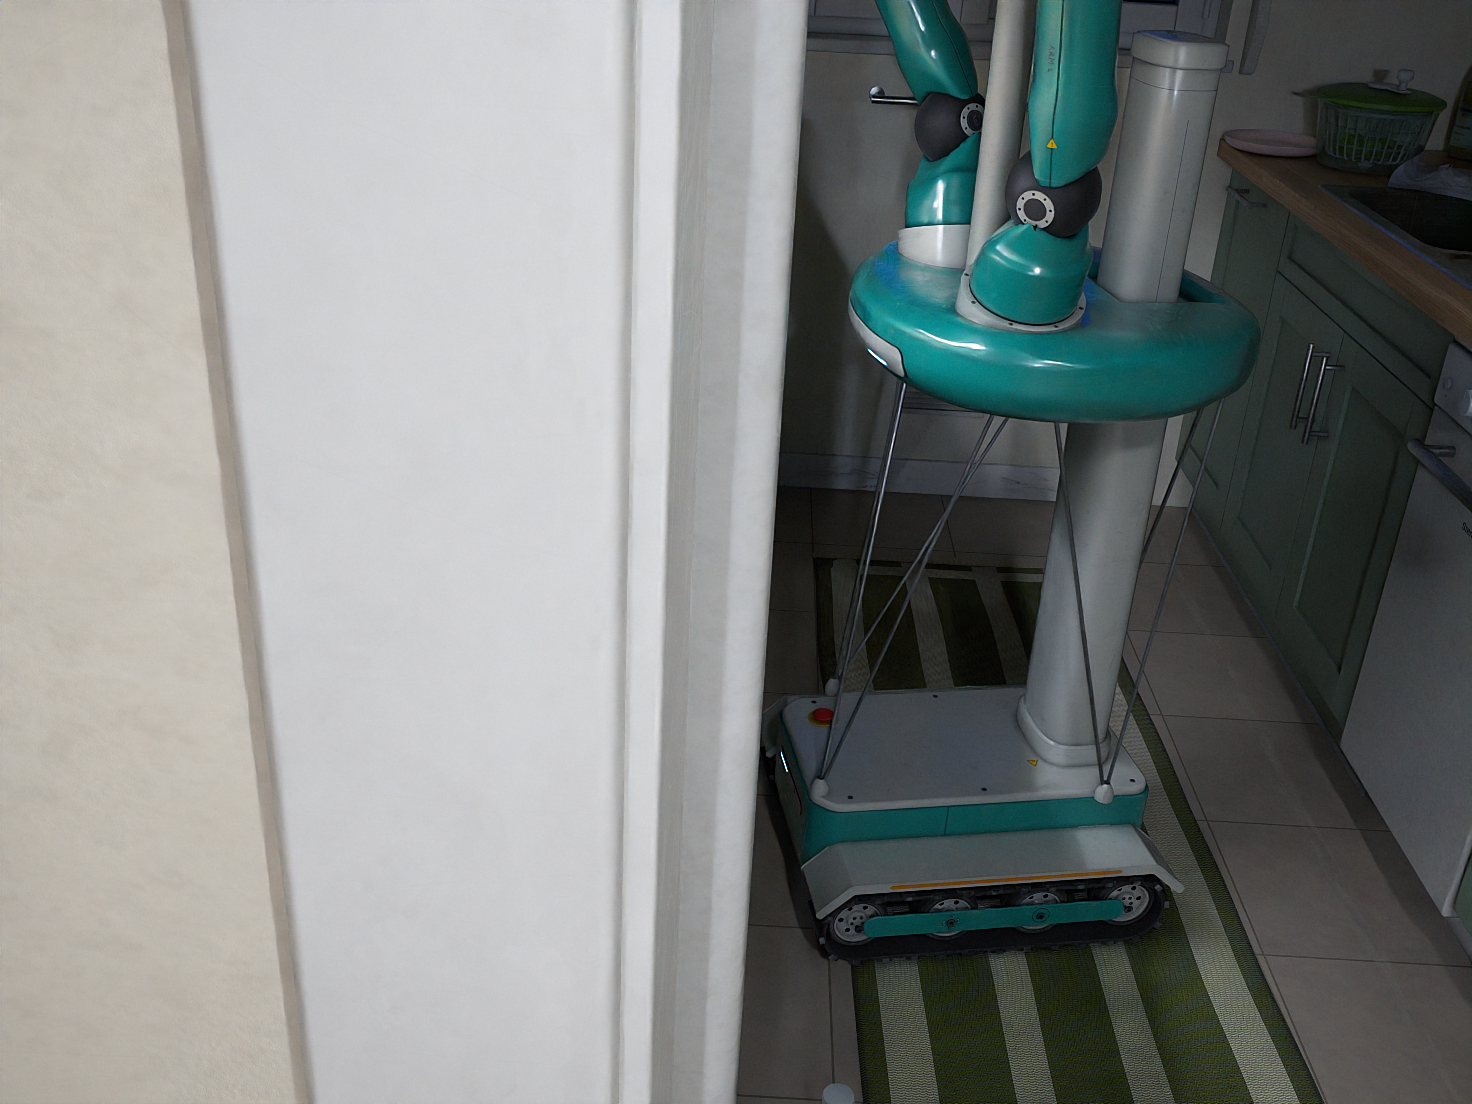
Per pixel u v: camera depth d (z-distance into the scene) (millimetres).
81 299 218
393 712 235
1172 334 1762
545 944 255
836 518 3502
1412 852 2220
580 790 240
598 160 194
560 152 194
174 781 257
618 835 249
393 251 201
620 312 206
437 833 245
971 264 1808
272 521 220
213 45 189
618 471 217
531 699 233
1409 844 2231
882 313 1841
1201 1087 1939
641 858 260
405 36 188
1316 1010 2085
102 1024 284
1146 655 2056
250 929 272
